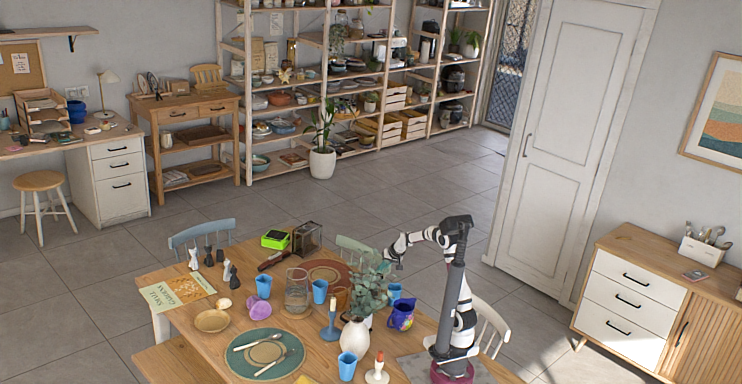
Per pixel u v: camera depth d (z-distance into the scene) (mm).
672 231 3351
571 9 3447
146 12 4532
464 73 7026
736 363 2885
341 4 5396
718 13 2898
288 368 2173
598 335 3390
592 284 3330
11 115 4152
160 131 5017
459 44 7483
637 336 3209
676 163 3235
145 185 4461
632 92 3299
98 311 3506
